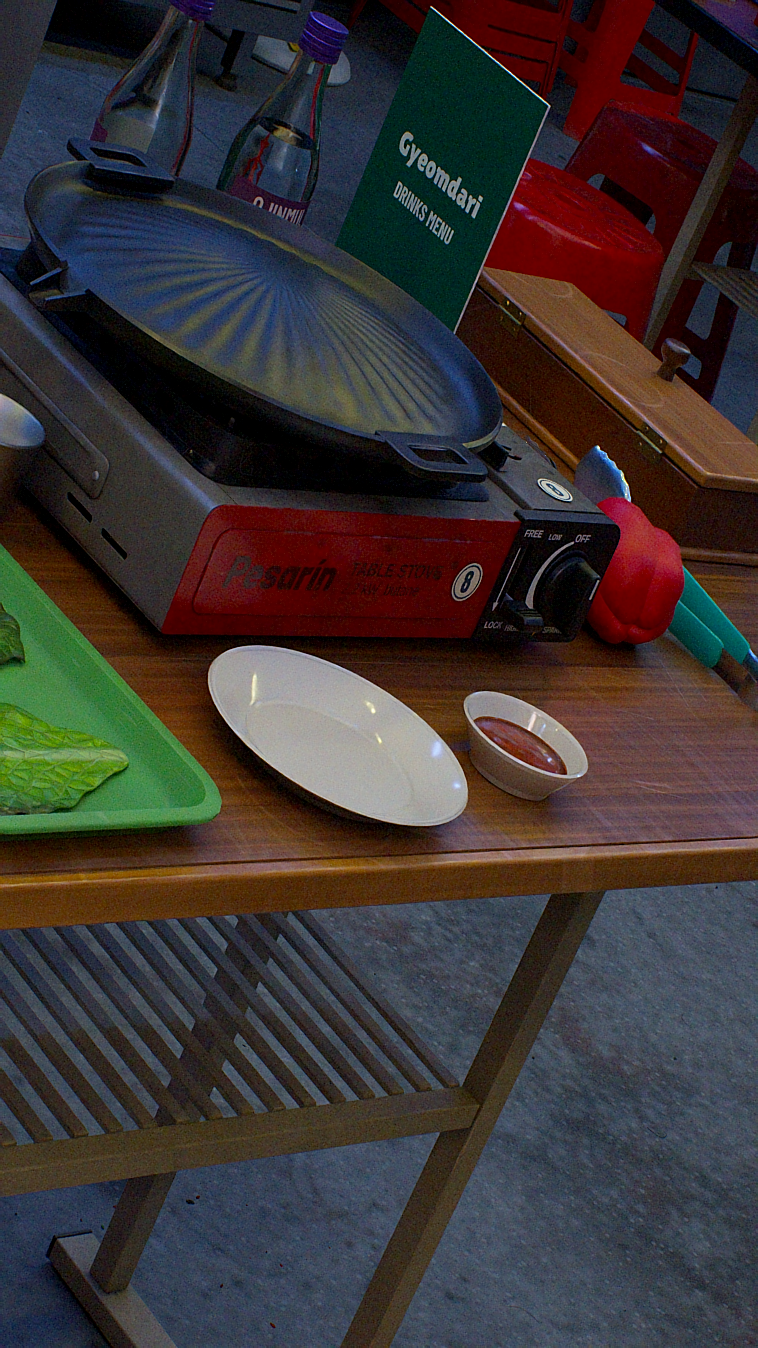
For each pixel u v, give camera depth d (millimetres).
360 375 1728
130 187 1869
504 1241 2809
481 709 1745
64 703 1552
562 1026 3203
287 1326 2550
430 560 1767
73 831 1437
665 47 6764
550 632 1886
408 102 2213
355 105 5936
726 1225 3015
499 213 2141
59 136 4934
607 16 6475
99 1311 2422
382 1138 2084
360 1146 2832
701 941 3526
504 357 2282
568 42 7052
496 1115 2162
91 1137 1897
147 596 1652
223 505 1625
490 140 2150
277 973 3027
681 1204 3009
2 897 1386
